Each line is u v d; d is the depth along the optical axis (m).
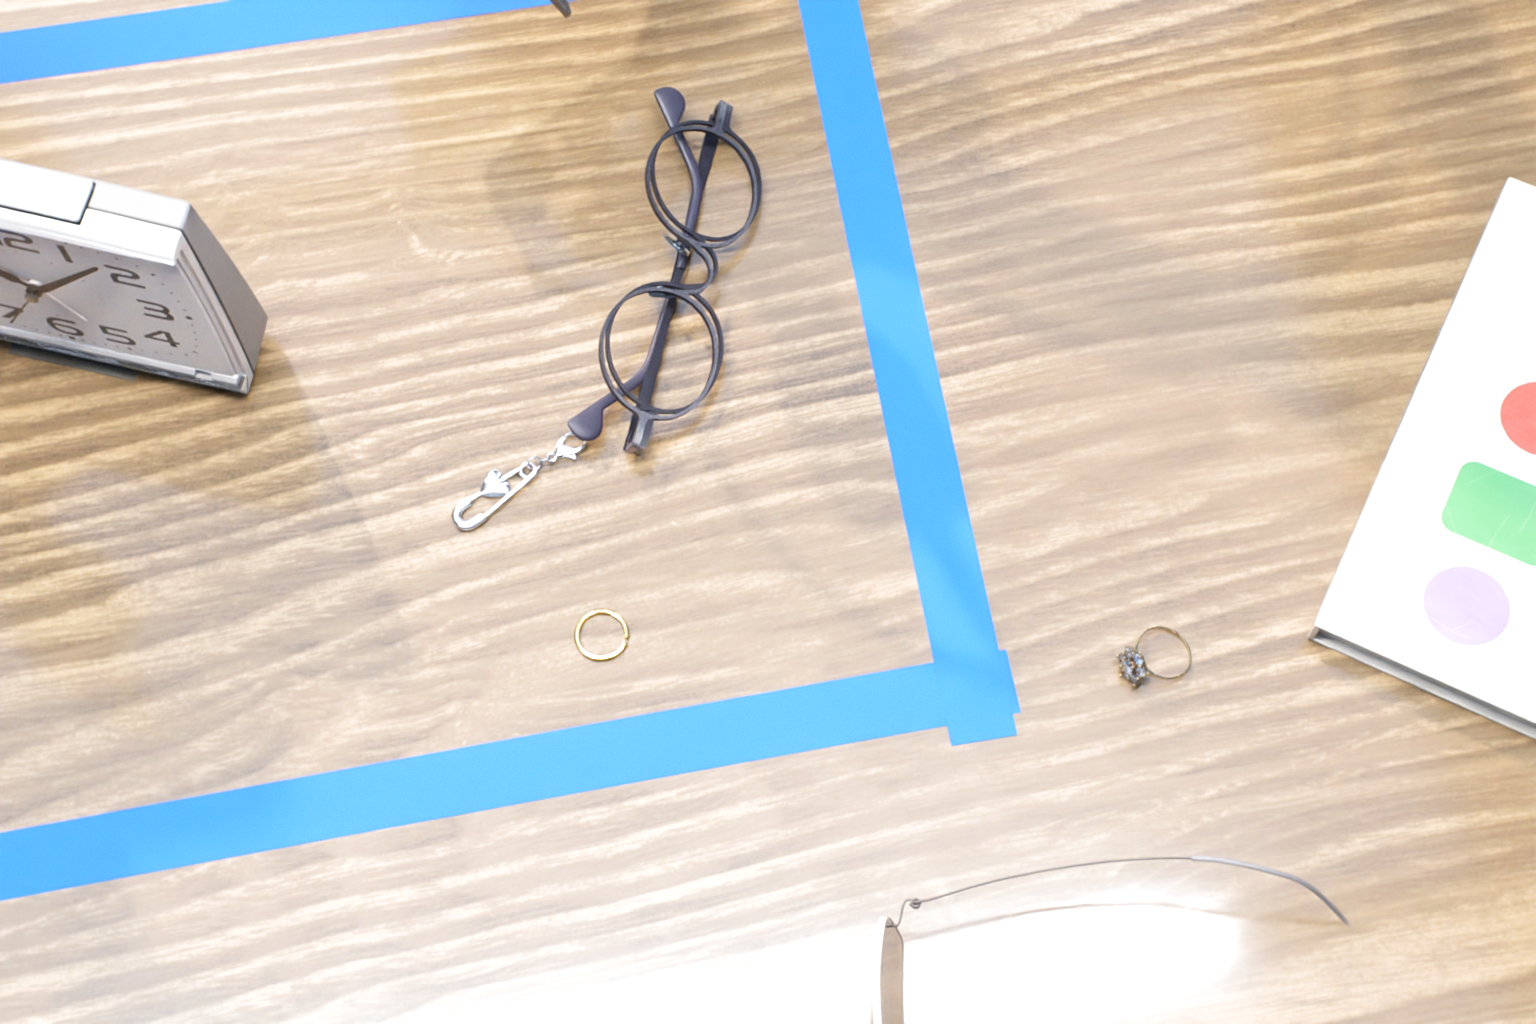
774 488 0.796
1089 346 0.816
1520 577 0.766
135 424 0.808
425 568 0.786
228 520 0.793
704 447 0.802
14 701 0.769
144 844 0.749
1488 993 0.727
